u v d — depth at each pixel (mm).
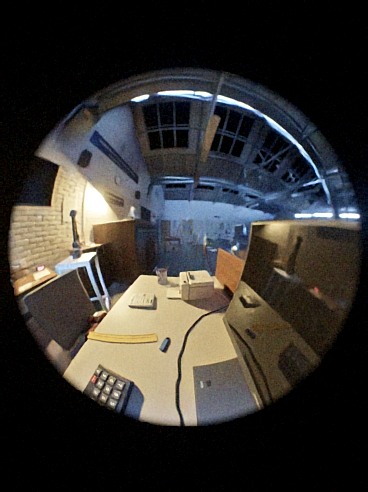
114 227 1313
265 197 4144
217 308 375
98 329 168
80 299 304
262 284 115
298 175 1816
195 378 81
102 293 1102
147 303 378
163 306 391
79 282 342
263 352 51
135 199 2995
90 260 623
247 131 1289
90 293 874
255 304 118
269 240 113
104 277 1215
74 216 464
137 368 93
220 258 622
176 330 262
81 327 208
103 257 1233
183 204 8641
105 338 147
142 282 591
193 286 425
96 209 1301
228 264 496
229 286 459
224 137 1859
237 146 2102
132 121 967
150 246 2157
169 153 2777
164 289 537
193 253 4281
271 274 101
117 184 1763
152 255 2309
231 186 4372
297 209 4374
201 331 257
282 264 83
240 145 2012
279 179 2842
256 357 55
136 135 1588
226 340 202
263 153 1930
